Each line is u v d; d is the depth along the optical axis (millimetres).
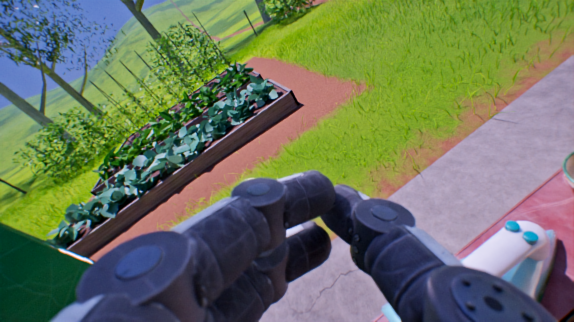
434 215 1226
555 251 304
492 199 1148
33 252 94
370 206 95
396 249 74
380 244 79
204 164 2952
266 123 3034
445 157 1441
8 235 91
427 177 1403
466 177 1289
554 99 1368
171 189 2930
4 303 78
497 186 1180
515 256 232
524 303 52
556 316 276
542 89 1455
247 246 67
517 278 264
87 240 2800
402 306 65
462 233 1106
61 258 102
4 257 85
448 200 1247
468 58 1970
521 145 1269
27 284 86
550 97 1390
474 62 1954
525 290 262
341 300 1148
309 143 2257
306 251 99
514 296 54
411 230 80
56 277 96
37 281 89
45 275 93
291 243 99
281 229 83
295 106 3088
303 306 1213
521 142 1280
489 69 1791
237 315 73
